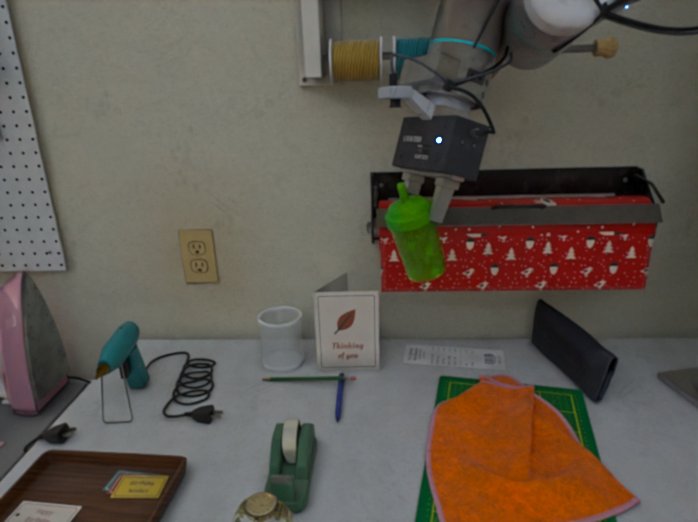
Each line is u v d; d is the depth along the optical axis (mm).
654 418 848
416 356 1050
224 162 1038
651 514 671
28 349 1015
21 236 1092
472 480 722
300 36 941
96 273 1135
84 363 1212
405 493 718
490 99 971
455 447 792
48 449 828
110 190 1071
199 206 1071
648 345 1060
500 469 745
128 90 1003
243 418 884
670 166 992
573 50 867
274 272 1110
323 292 959
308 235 1079
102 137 1036
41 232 1086
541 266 933
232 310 1145
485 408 869
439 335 1137
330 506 702
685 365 988
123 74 994
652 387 926
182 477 750
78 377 1186
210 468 776
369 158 1020
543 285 944
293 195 1053
